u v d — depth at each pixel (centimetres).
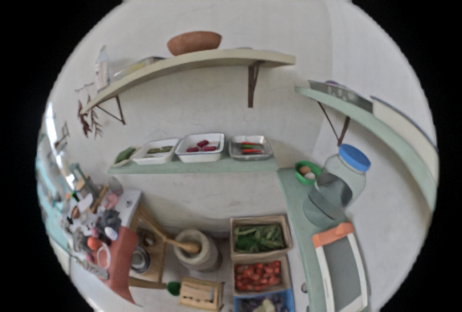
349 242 24.5
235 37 27.2
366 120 11.5
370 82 16.1
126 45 18.4
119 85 18.8
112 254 32.4
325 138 48.6
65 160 32.9
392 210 13.3
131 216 57.2
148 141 51.6
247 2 15.2
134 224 63.7
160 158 38.1
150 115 43.6
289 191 45.6
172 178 68.1
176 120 46.8
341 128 37.0
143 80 27.0
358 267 16.4
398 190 12.2
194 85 38.5
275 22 21.7
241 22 22.6
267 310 50.0
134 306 36.5
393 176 14.6
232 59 22.2
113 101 34.3
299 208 39.5
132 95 35.8
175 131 50.0
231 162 41.6
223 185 73.1
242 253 85.6
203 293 58.6
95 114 34.4
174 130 49.7
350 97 15.7
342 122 35.8
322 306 12.1
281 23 21.7
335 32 16.7
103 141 46.5
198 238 89.7
